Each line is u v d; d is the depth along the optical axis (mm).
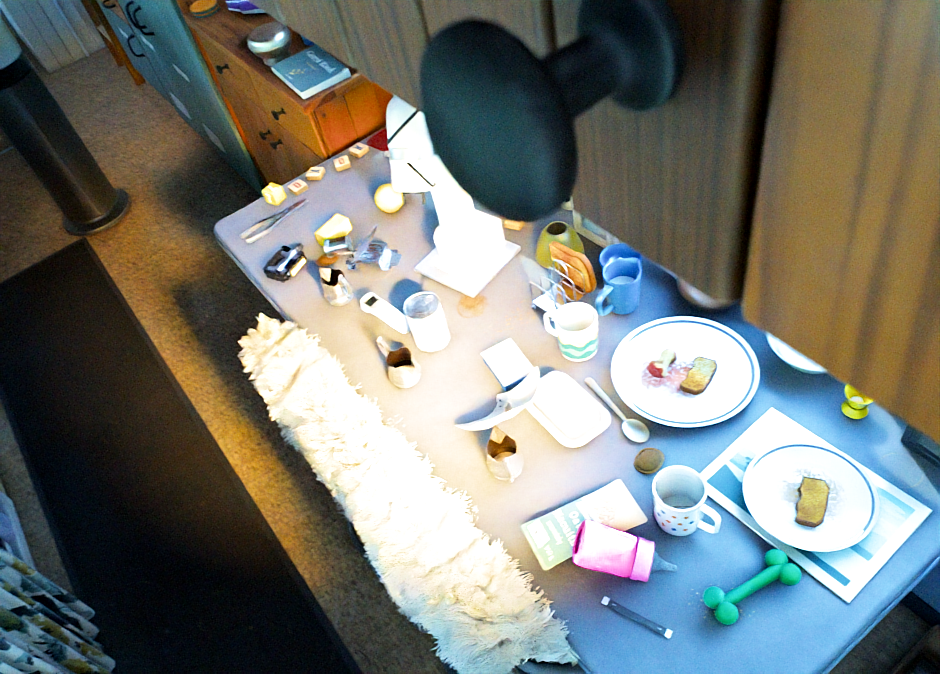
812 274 122
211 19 2541
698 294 1490
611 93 123
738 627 1147
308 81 2109
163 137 3895
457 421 1485
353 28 216
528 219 118
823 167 109
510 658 1124
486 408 1492
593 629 1184
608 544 1177
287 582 2156
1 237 3576
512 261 1748
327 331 1713
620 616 1189
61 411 2759
